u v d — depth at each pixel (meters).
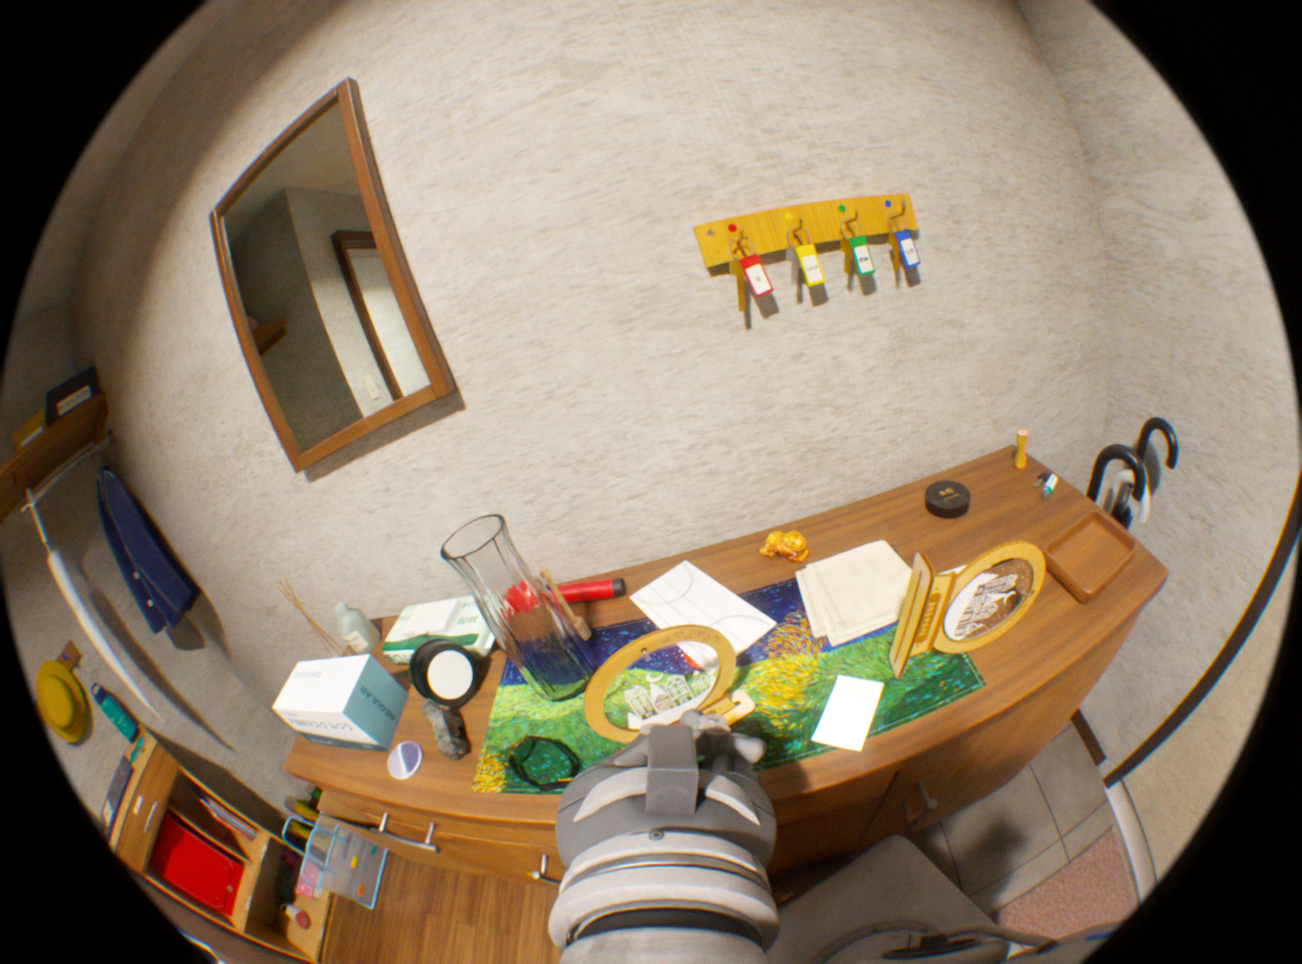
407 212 0.371
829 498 0.552
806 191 0.372
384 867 0.761
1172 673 0.238
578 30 0.270
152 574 0.483
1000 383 0.466
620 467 0.528
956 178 0.337
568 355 0.463
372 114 0.296
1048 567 0.295
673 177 0.371
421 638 0.501
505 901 0.686
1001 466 0.470
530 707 0.404
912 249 0.374
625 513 0.559
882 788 0.296
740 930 0.053
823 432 0.507
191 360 0.416
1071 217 0.319
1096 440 0.502
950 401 0.483
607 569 0.603
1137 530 0.410
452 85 0.295
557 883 0.375
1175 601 0.275
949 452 0.519
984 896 0.330
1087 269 0.355
